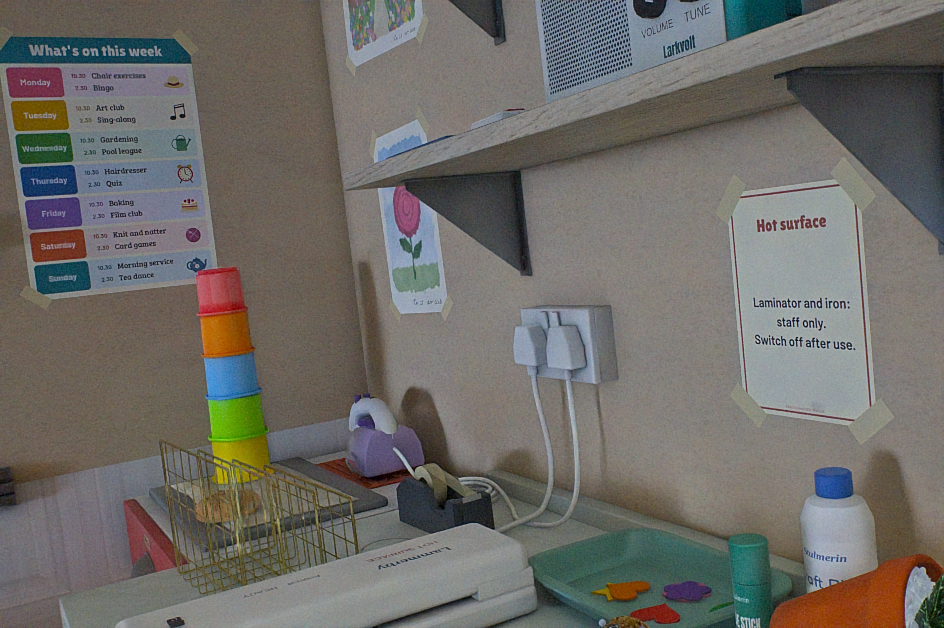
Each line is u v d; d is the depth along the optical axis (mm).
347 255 1746
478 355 1363
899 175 653
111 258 1546
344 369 1746
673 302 971
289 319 1694
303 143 1702
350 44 1614
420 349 1537
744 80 621
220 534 1212
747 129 849
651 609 836
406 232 1520
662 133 921
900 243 727
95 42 1529
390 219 1569
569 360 1054
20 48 1476
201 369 1619
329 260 1729
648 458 1044
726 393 920
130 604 1024
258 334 1667
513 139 828
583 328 1061
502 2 1176
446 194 1154
